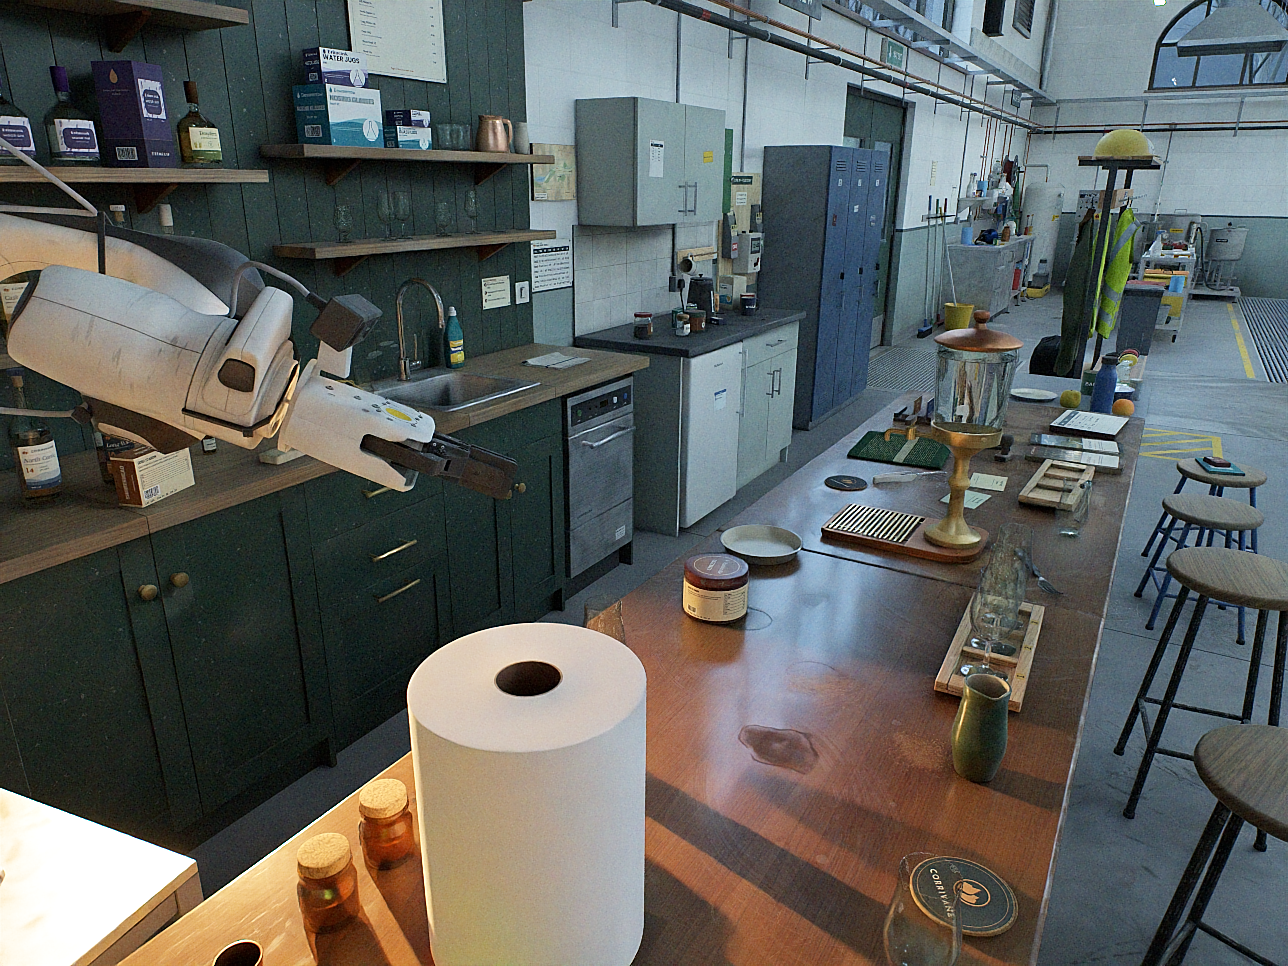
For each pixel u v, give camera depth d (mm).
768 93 5389
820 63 6012
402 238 2931
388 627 2556
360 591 2429
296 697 2305
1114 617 3366
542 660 733
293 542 2198
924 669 1205
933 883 827
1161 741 2619
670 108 3832
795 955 759
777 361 4739
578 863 662
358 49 2732
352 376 2955
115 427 664
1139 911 2007
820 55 5398
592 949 698
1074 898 2042
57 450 2189
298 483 2131
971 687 982
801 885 834
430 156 2828
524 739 631
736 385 4290
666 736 1057
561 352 3569
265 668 2202
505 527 2943
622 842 691
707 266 5069
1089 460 2066
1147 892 2060
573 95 3743
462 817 647
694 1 4455
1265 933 1950
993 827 911
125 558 1833
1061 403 3488
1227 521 3077
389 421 636
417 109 2994
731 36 4838
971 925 780
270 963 748
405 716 2718
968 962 753
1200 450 5483
